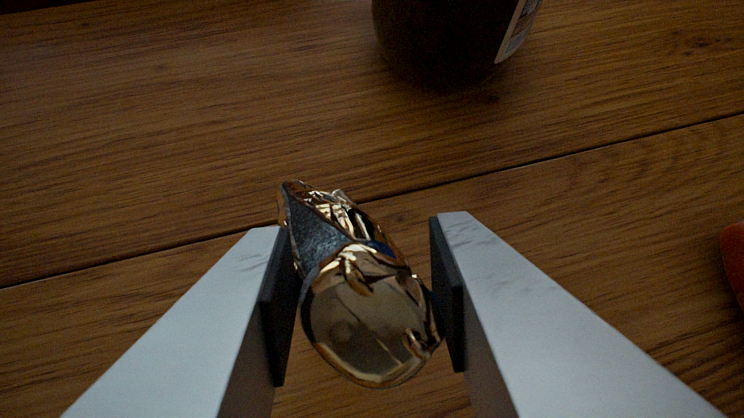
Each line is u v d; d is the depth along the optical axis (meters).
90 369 0.206
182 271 0.225
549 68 0.288
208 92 0.266
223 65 0.275
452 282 0.098
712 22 0.311
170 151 0.250
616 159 0.264
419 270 0.232
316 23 0.291
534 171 0.258
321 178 0.249
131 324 0.214
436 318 0.106
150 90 0.265
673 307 0.232
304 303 0.106
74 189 0.238
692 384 0.218
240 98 0.266
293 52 0.281
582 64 0.290
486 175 0.256
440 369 0.214
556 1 0.311
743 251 0.223
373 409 0.206
